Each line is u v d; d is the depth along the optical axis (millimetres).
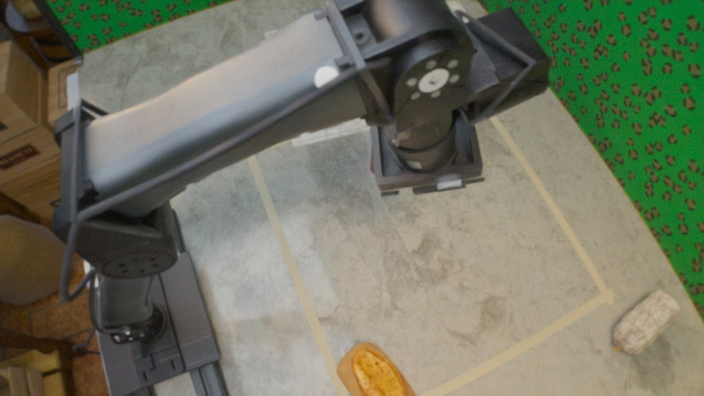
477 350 639
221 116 217
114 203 201
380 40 210
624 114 693
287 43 220
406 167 371
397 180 375
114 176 222
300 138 797
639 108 654
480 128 818
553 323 656
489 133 813
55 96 1231
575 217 738
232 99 218
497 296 676
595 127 778
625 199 755
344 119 242
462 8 965
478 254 707
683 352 628
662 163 646
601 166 785
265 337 646
